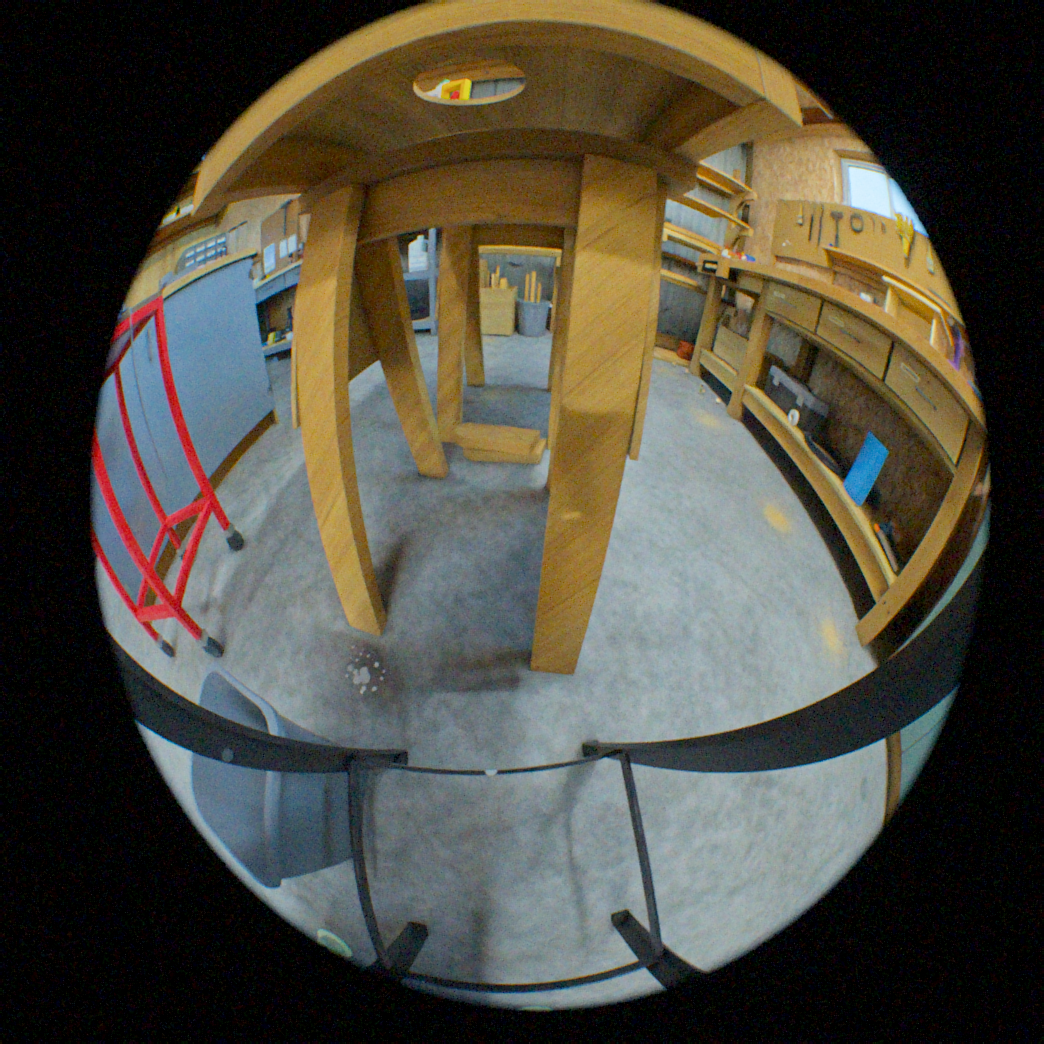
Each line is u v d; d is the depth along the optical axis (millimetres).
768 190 1014
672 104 120
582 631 451
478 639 537
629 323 276
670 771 359
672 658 527
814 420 977
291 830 84
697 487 955
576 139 186
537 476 910
